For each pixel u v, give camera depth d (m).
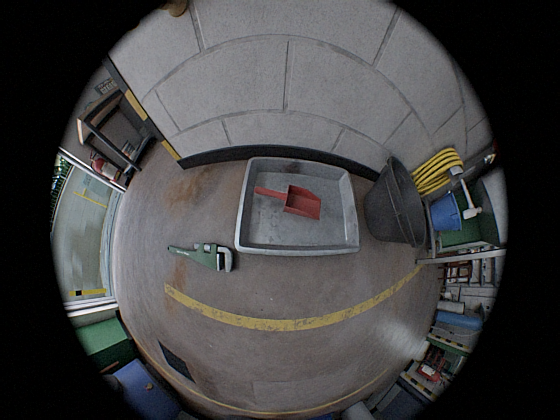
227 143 0.314
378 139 0.204
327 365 0.174
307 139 0.302
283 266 0.307
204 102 0.143
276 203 0.354
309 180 0.383
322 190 0.375
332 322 0.252
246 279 0.291
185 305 0.234
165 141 0.197
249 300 0.273
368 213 0.330
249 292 0.281
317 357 0.198
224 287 0.278
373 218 0.301
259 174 0.381
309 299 0.280
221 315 0.247
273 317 0.260
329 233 0.335
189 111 0.147
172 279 0.256
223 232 0.324
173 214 0.329
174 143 0.231
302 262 0.312
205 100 0.138
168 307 0.210
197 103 0.136
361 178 0.415
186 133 0.217
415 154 0.142
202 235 0.317
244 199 0.295
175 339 0.152
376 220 0.285
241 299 0.272
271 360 0.197
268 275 0.298
